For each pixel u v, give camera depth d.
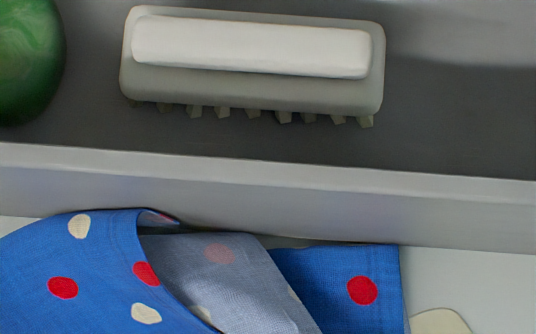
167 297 0.445
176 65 0.472
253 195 0.415
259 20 0.481
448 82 0.505
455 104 0.503
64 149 0.377
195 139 0.499
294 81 0.474
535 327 0.482
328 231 0.469
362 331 0.476
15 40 0.477
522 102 0.503
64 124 0.501
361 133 0.499
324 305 0.477
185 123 0.501
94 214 0.452
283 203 0.425
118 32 0.511
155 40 0.466
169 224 0.465
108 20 0.512
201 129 0.500
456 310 0.483
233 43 0.465
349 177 0.375
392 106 0.502
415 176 0.375
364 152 0.497
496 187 0.374
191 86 0.475
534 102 0.503
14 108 0.478
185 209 0.448
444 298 0.485
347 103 0.474
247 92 0.474
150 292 0.449
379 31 0.481
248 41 0.466
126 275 0.447
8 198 0.454
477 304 0.484
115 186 0.418
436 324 0.480
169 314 0.460
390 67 0.507
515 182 0.374
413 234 0.462
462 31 0.511
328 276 0.477
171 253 0.457
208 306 0.451
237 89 0.474
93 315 0.471
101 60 0.508
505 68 0.507
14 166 0.378
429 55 0.508
